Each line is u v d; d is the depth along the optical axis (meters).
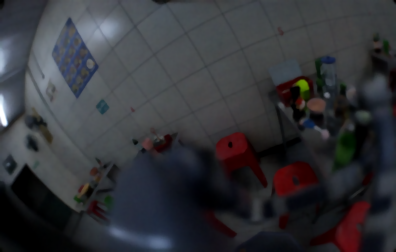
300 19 0.646
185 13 0.771
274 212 0.332
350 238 0.197
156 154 1.221
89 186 1.419
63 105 1.362
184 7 0.743
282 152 1.344
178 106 1.217
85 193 1.324
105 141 1.626
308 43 0.739
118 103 1.261
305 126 0.579
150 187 0.170
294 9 0.612
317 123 0.539
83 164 2.185
